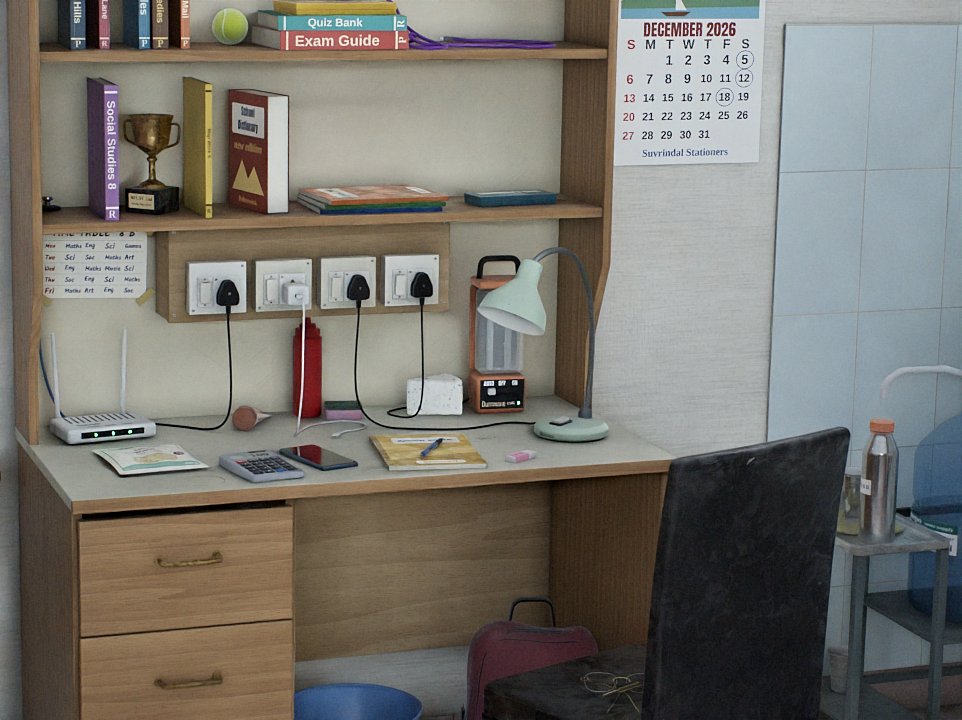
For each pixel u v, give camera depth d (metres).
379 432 4.500
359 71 4.584
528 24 4.684
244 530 4.098
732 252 4.955
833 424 5.108
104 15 4.239
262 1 4.493
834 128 4.971
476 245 4.736
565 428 4.449
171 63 4.456
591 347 4.513
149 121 4.326
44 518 4.258
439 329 4.743
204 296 4.399
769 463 3.749
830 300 5.047
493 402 4.664
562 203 4.624
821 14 4.919
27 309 4.292
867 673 5.256
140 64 4.437
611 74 4.522
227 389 4.616
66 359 4.496
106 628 4.047
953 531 4.888
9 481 4.522
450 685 4.923
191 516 4.060
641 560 4.477
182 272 4.418
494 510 4.854
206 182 4.322
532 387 4.837
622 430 4.557
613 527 4.594
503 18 4.664
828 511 3.893
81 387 4.516
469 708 4.563
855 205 5.024
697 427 5.005
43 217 4.298
